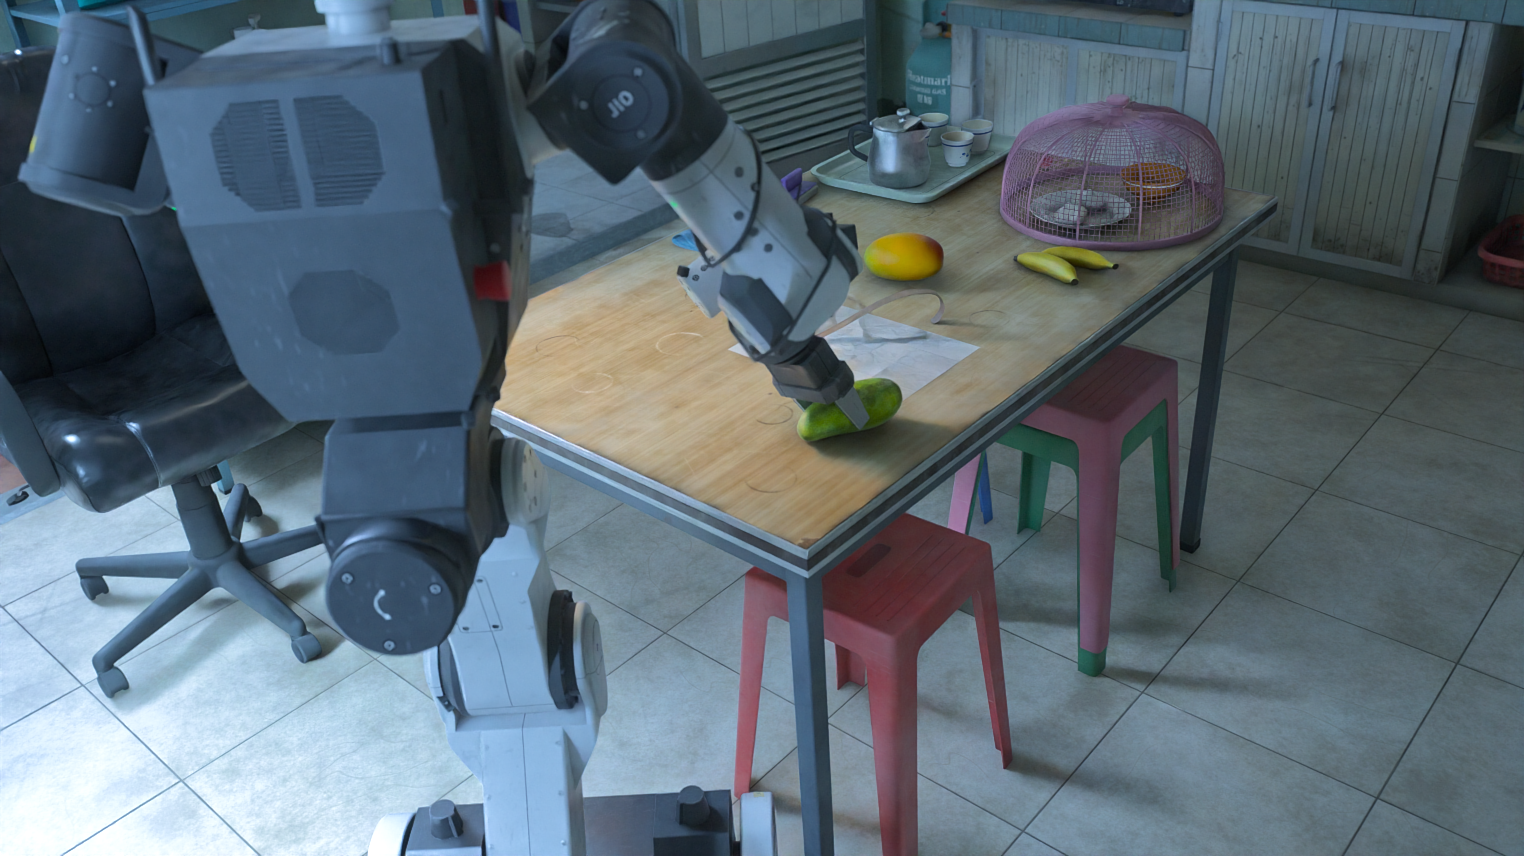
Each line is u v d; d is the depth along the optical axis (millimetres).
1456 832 1945
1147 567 2555
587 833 1810
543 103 998
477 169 1035
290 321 995
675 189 1099
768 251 1133
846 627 1784
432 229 944
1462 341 3272
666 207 4482
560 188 4747
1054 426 2149
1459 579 2459
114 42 1040
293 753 2261
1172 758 2113
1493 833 1938
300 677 2438
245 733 2314
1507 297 3337
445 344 1014
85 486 2141
